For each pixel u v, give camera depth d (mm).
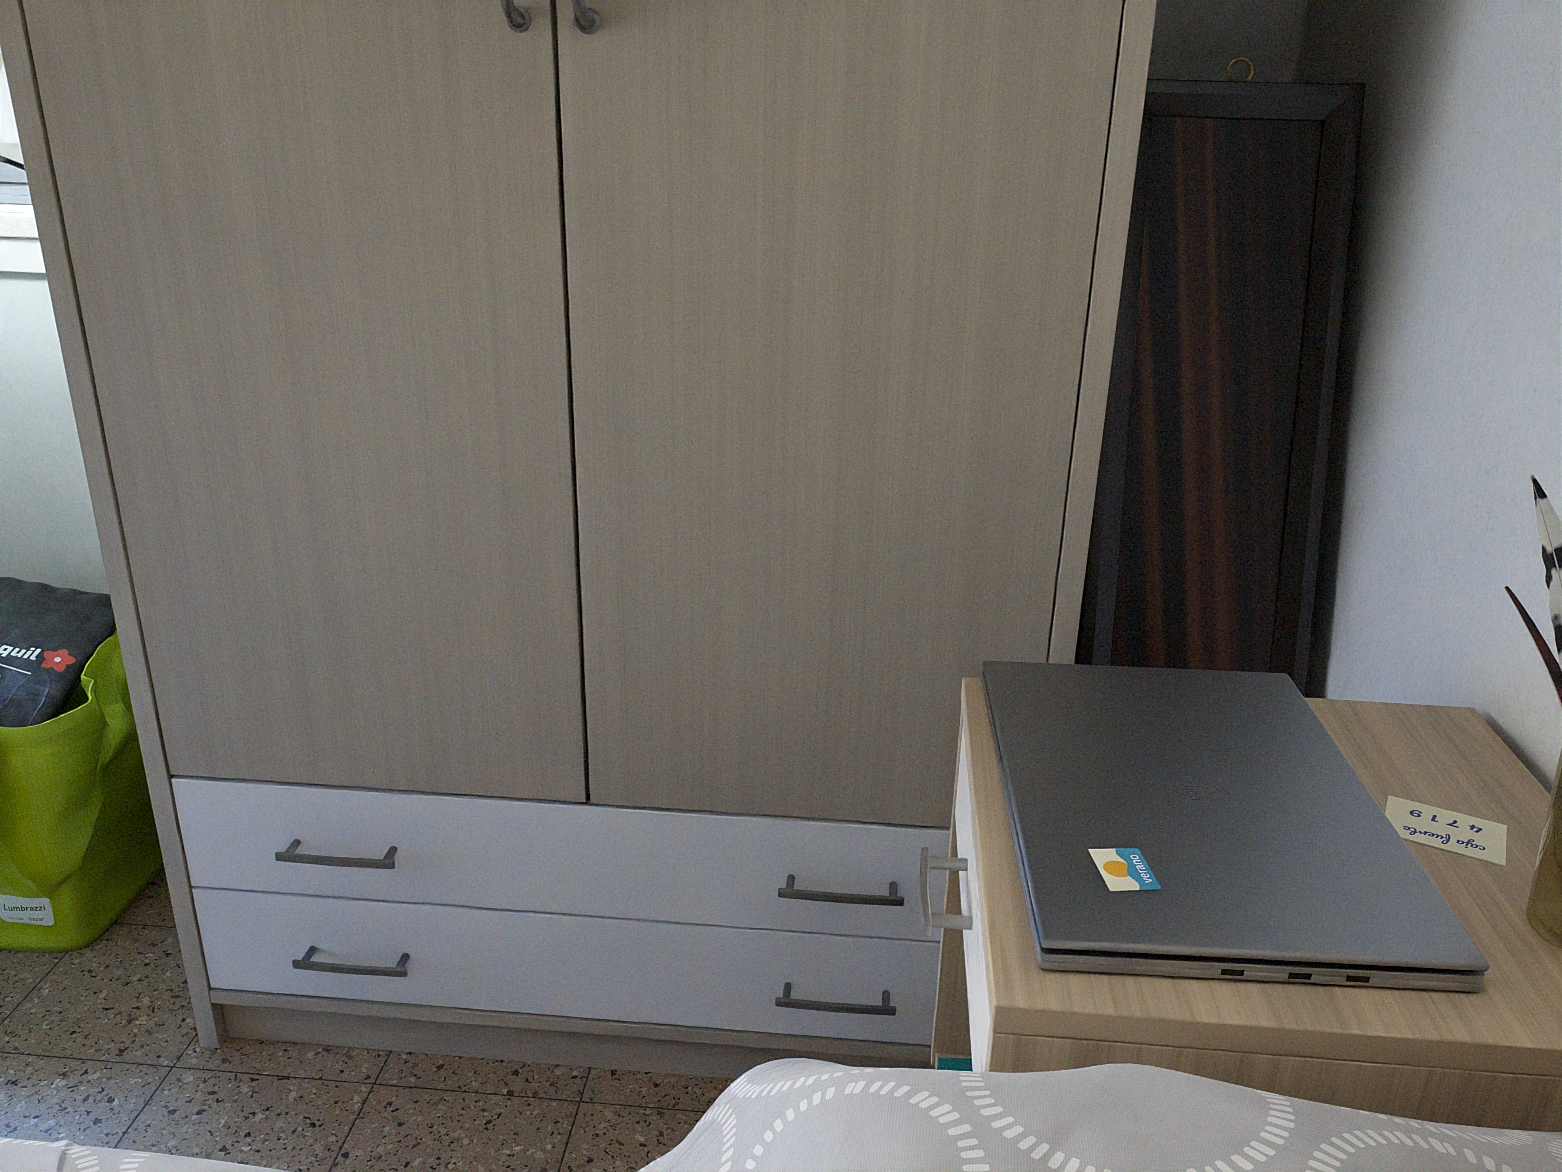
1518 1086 642
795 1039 1477
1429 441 1098
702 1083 1526
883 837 1361
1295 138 1249
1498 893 748
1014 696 918
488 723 1349
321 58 1103
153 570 1312
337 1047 1567
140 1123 1450
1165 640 1320
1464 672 1010
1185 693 929
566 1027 1500
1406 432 1147
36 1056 1541
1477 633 992
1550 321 908
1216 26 1523
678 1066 1533
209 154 1143
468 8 1077
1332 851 747
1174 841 753
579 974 1469
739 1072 1529
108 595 1820
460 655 1320
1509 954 696
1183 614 1315
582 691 1331
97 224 1177
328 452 1245
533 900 1434
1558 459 887
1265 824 772
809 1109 563
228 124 1131
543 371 1194
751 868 1391
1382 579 1183
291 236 1165
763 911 1412
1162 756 844
